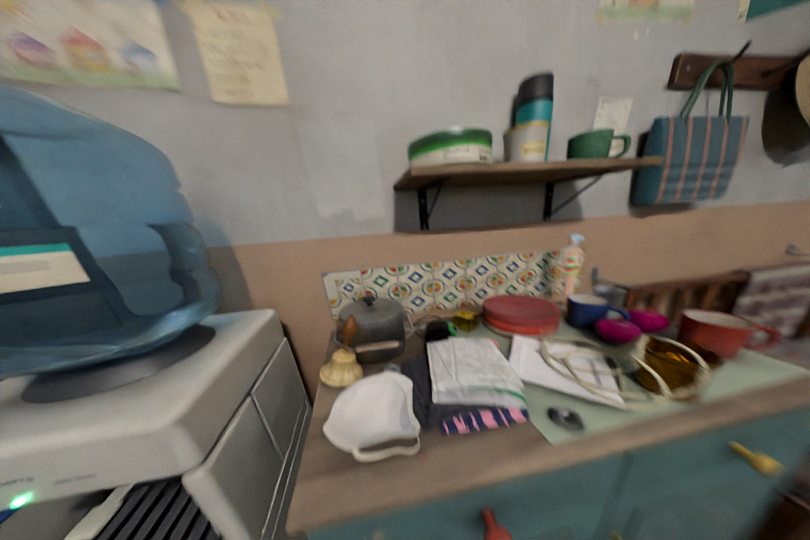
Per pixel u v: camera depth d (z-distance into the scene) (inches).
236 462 12.00
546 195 25.44
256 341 16.08
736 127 24.42
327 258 23.87
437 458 10.88
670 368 12.60
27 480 8.44
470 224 25.25
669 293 33.90
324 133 20.23
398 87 20.02
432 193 23.47
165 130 18.38
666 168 24.10
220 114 18.62
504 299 24.05
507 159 19.50
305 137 20.09
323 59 18.56
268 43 17.61
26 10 15.14
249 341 15.26
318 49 18.30
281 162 20.41
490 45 20.12
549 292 29.69
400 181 18.83
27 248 7.83
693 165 24.54
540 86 19.10
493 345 17.35
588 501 12.41
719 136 24.30
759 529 19.37
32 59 15.85
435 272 26.06
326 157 20.86
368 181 22.10
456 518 10.77
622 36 21.61
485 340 18.20
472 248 26.23
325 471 10.66
